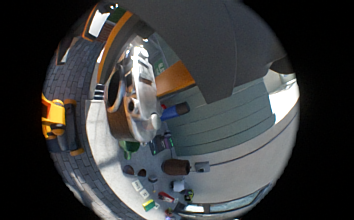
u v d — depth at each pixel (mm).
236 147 365
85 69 514
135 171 255
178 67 59
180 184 348
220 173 393
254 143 278
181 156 587
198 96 534
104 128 225
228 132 420
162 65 643
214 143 465
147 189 235
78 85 431
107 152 195
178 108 420
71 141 187
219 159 423
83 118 475
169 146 402
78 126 384
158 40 742
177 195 354
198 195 444
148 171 313
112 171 167
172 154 560
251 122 323
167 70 67
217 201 285
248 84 329
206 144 495
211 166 435
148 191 229
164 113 463
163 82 65
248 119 339
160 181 333
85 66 504
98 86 376
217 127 462
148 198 194
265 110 245
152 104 56
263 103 256
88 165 302
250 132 318
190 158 544
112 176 153
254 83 295
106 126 236
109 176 142
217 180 390
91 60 593
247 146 312
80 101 465
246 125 346
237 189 223
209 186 413
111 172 161
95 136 177
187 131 574
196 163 498
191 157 540
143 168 300
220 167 406
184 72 53
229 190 276
